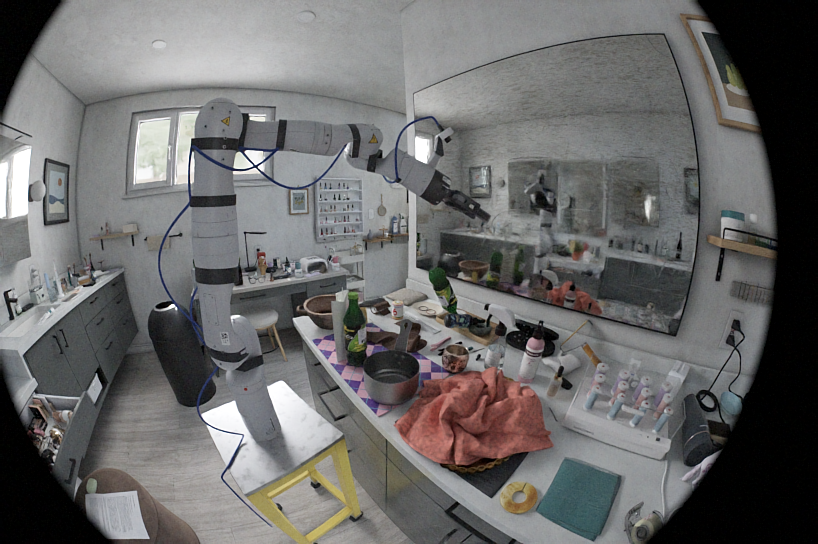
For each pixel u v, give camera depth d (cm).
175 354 107.4
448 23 81.9
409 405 49.5
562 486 18.3
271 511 29.6
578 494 14.9
